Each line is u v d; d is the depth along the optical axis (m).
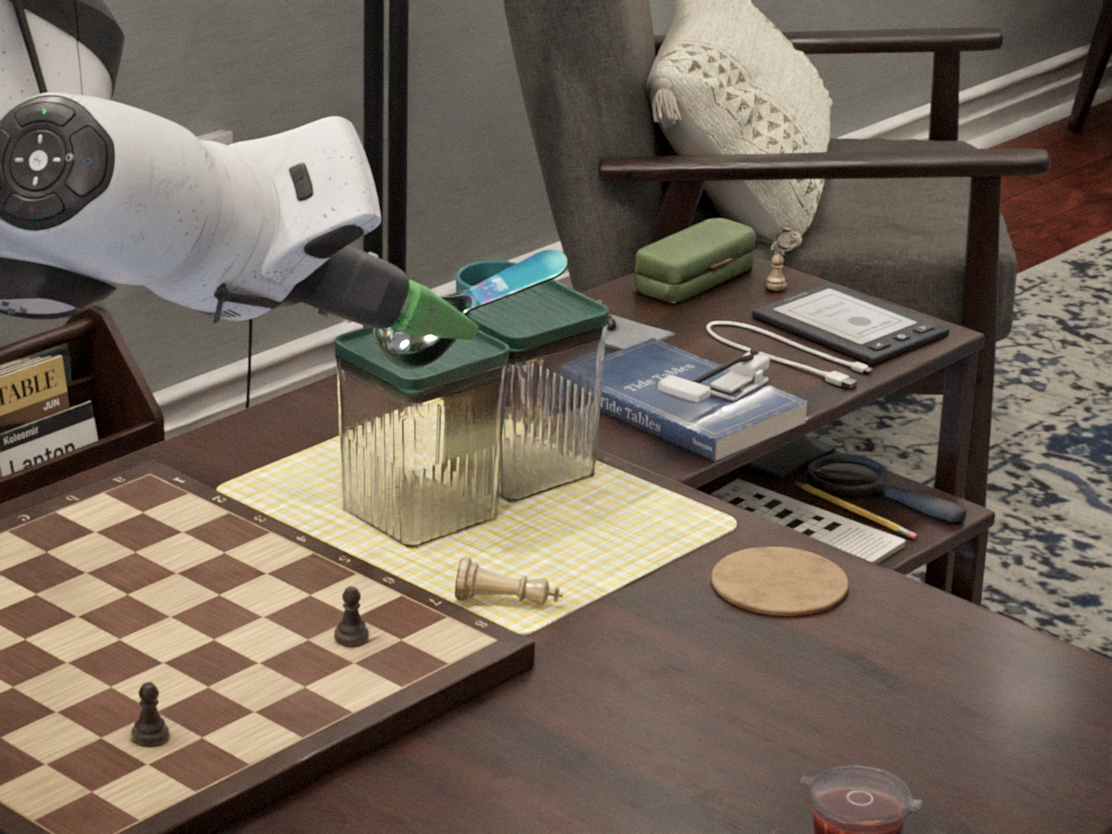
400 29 3.223
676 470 2.668
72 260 1.407
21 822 1.690
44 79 1.456
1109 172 5.130
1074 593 3.619
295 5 3.819
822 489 2.946
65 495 2.091
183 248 1.423
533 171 4.309
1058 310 4.499
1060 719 1.876
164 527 2.049
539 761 1.808
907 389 3.650
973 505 2.935
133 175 1.380
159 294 1.482
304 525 2.098
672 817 1.753
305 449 2.222
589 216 3.597
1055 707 1.891
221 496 2.098
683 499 2.157
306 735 1.791
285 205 1.479
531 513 2.128
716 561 2.069
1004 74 5.264
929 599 2.025
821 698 1.892
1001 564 3.687
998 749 1.839
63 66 1.463
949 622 1.995
